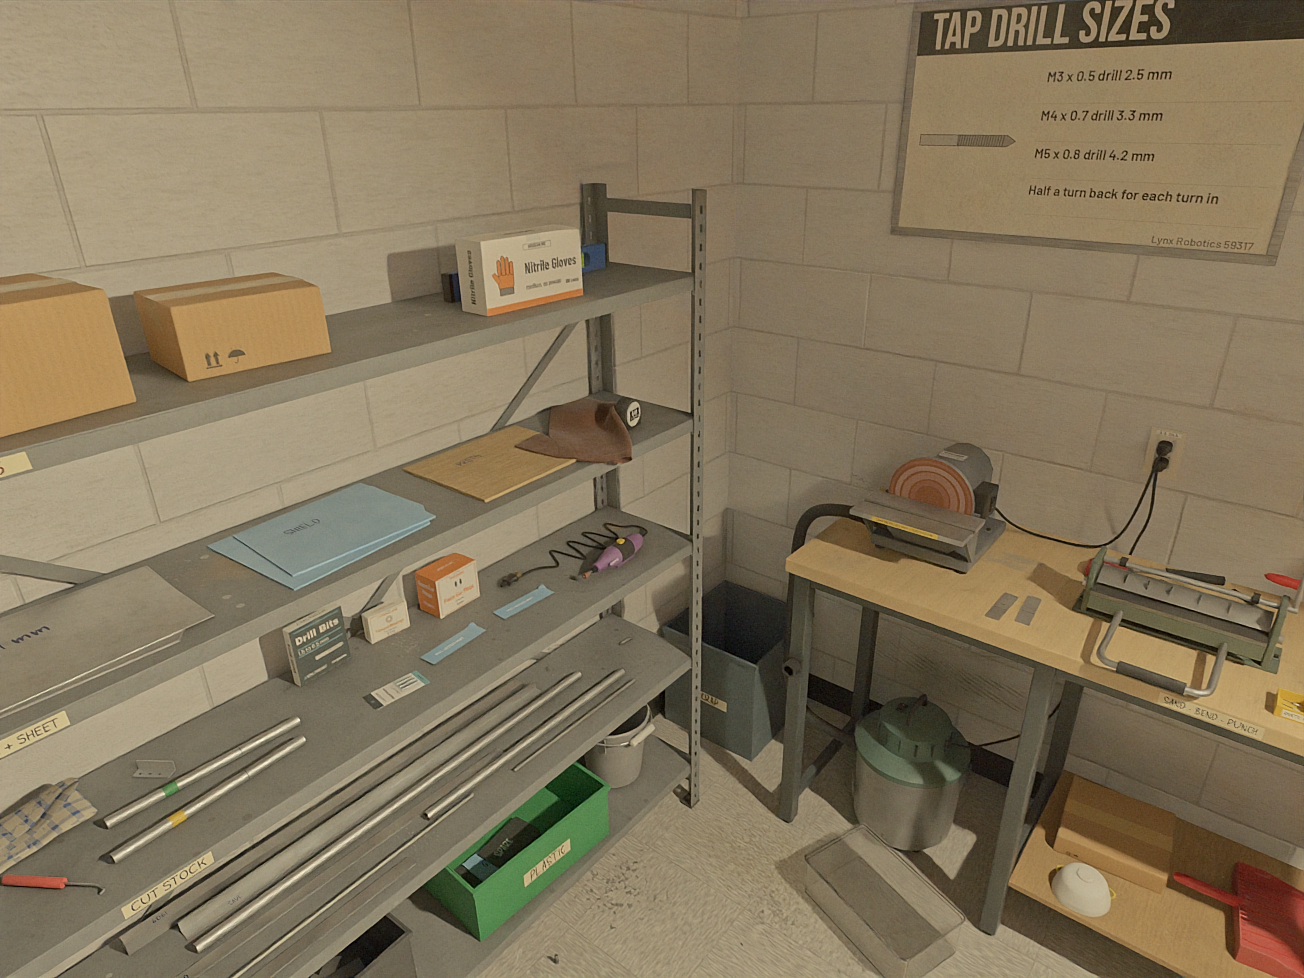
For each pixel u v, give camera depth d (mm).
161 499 1341
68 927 1089
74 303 955
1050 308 1936
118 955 1421
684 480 2521
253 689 1532
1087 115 1759
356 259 1501
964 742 2211
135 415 990
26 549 1211
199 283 1211
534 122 1735
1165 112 1674
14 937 1076
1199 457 1845
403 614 1692
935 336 2130
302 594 1225
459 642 1654
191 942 1442
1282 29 1525
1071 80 1756
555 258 1517
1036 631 1689
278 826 1681
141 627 1144
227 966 1401
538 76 1714
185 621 1157
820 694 2779
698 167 2195
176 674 1098
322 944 1436
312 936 1446
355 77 1415
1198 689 1468
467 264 1428
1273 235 1627
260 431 1442
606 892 2129
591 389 2086
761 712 2514
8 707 994
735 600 2821
